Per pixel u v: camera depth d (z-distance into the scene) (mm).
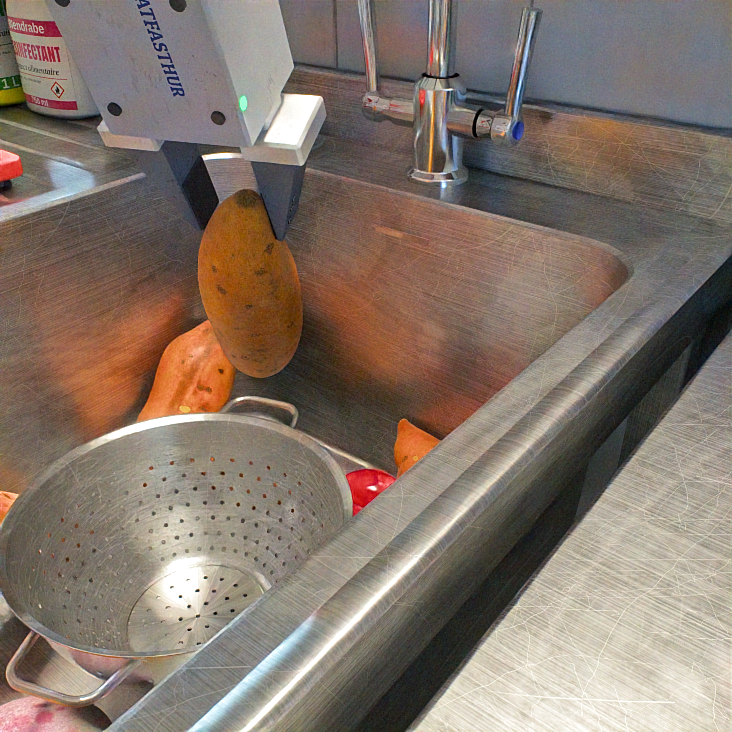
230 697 241
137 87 319
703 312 515
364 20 636
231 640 259
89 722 495
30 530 559
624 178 600
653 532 342
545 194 624
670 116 588
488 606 498
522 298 598
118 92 324
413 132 640
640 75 589
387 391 729
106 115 338
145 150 372
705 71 560
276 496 644
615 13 582
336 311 730
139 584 624
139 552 634
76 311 665
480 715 268
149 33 294
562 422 362
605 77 606
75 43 309
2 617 624
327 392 783
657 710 269
